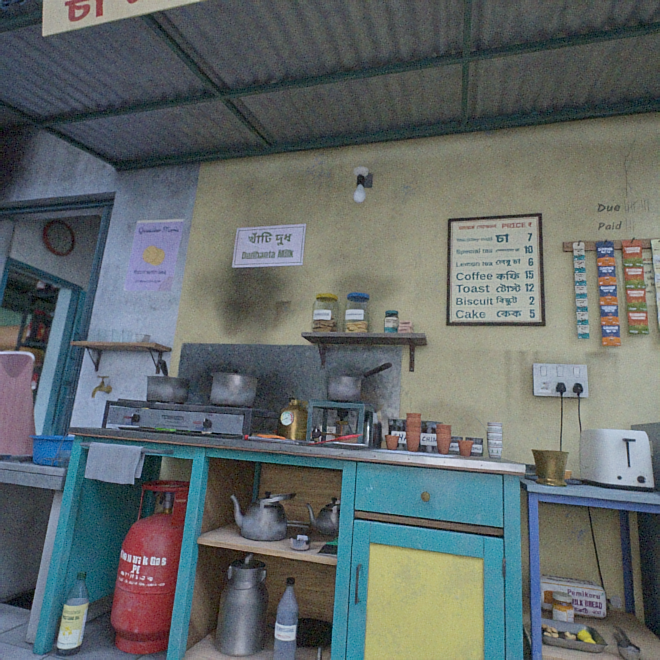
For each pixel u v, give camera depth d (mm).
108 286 2689
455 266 2133
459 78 1872
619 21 1529
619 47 1679
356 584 1346
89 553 1842
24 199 3066
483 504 1336
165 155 2694
